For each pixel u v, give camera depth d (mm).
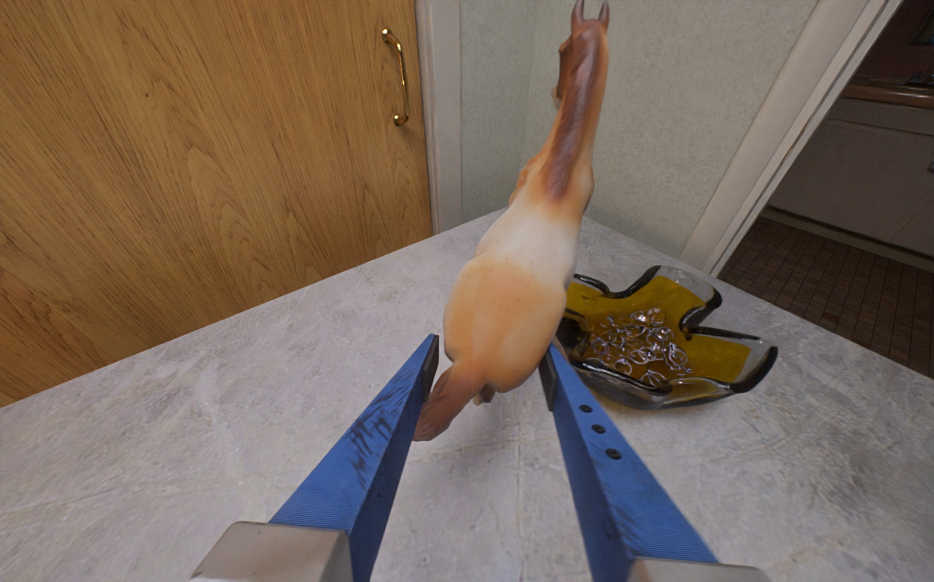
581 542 277
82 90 365
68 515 285
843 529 287
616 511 70
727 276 1717
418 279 539
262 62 453
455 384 132
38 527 278
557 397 126
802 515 294
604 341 398
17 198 373
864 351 439
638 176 674
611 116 664
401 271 554
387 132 622
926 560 272
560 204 147
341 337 443
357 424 93
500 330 127
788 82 452
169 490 301
